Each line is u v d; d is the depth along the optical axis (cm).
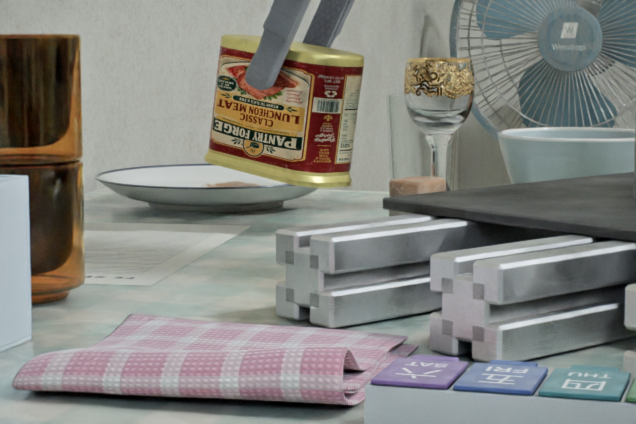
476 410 48.6
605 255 64.3
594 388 48.1
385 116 221.4
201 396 54.5
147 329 65.0
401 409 49.3
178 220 106.1
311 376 53.2
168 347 62.0
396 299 70.5
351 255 68.4
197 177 122.4
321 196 120.5
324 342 62.1
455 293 62.1
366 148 212.3
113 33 132.9
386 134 222.3
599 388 48.1
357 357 59.4
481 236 73.9
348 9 102.1
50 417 53.4
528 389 48.0
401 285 70.7
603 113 223.2
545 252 63.5
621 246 65.2
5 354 63.5
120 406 54.9
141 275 83.0
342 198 119.1
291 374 53.4
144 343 62.6
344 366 56.5
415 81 107.8
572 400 47.6
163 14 143.2
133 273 83.7
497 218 72.0
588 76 234.7
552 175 103.5
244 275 83.2
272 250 92.2
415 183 103.0
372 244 69.2
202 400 55.8
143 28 139.0
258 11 168.2
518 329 61.2
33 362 56.8
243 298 76.3
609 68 239.1
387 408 49.4
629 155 102.7
